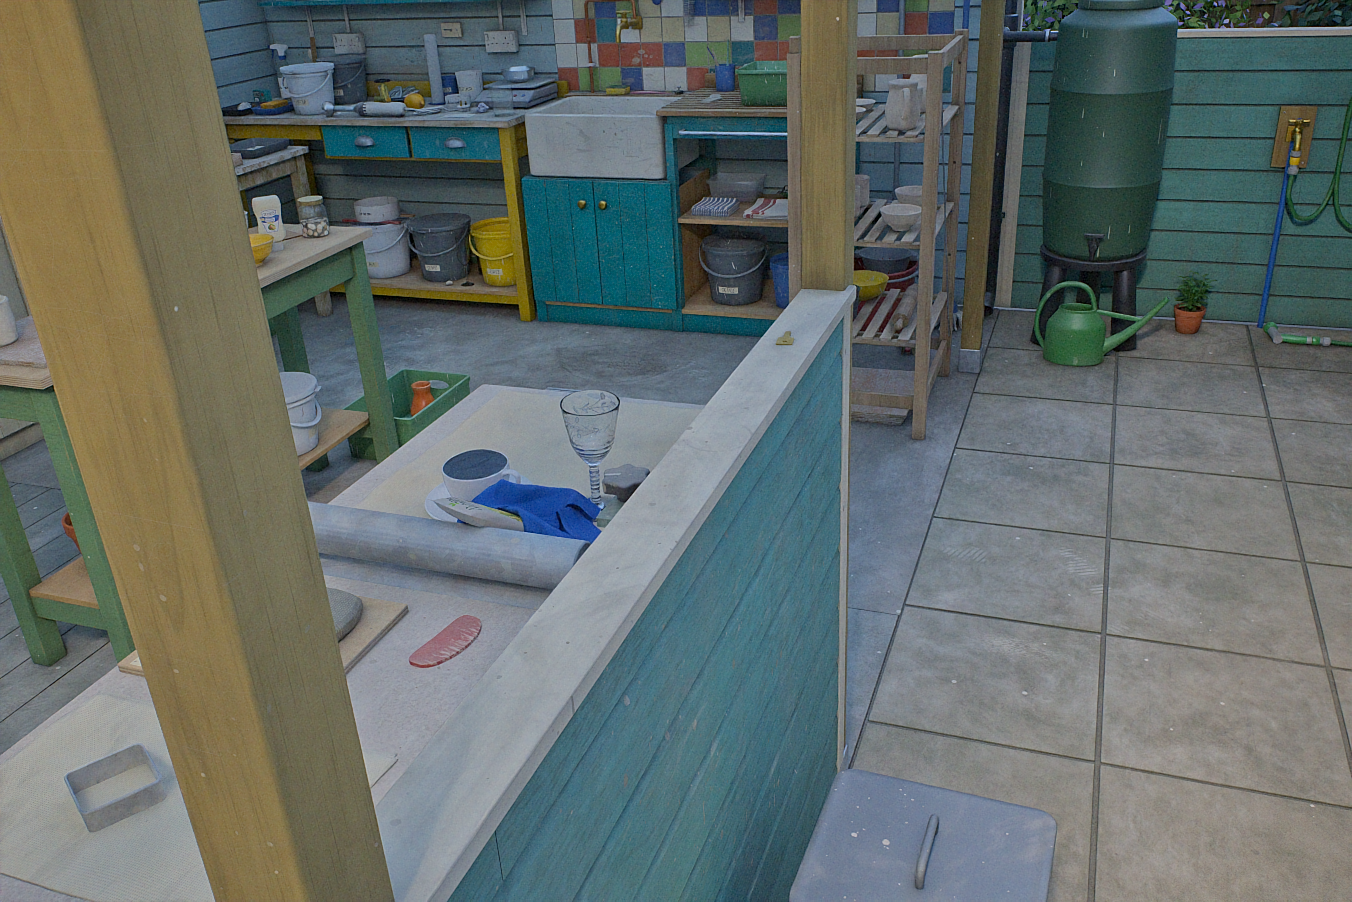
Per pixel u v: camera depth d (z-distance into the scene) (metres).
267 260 3.070
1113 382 4.067
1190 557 2.998
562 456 1.760
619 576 1.059
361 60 5.156
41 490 3.697
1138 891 2.016
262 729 0.571
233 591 0.539
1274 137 4.222
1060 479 3.425
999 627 2.757
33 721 2.608
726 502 1.298
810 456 1.685
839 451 1.888
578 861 0.987
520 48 5.064
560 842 0.945
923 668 2.626
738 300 4.715
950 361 4.322
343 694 0.632
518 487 1.549
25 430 4.004
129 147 0.454
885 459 3.602
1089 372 4.160
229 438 0.525
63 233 0.471
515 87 4.874
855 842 1.533
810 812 1.984
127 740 1.190
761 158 4.910
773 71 4.227
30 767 1.156
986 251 4.008
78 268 0.476
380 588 1.440
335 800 0.635
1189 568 2.950
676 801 1.238
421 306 5.253
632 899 1.134
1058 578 2.937
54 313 0.492
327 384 4.422
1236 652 2.624
